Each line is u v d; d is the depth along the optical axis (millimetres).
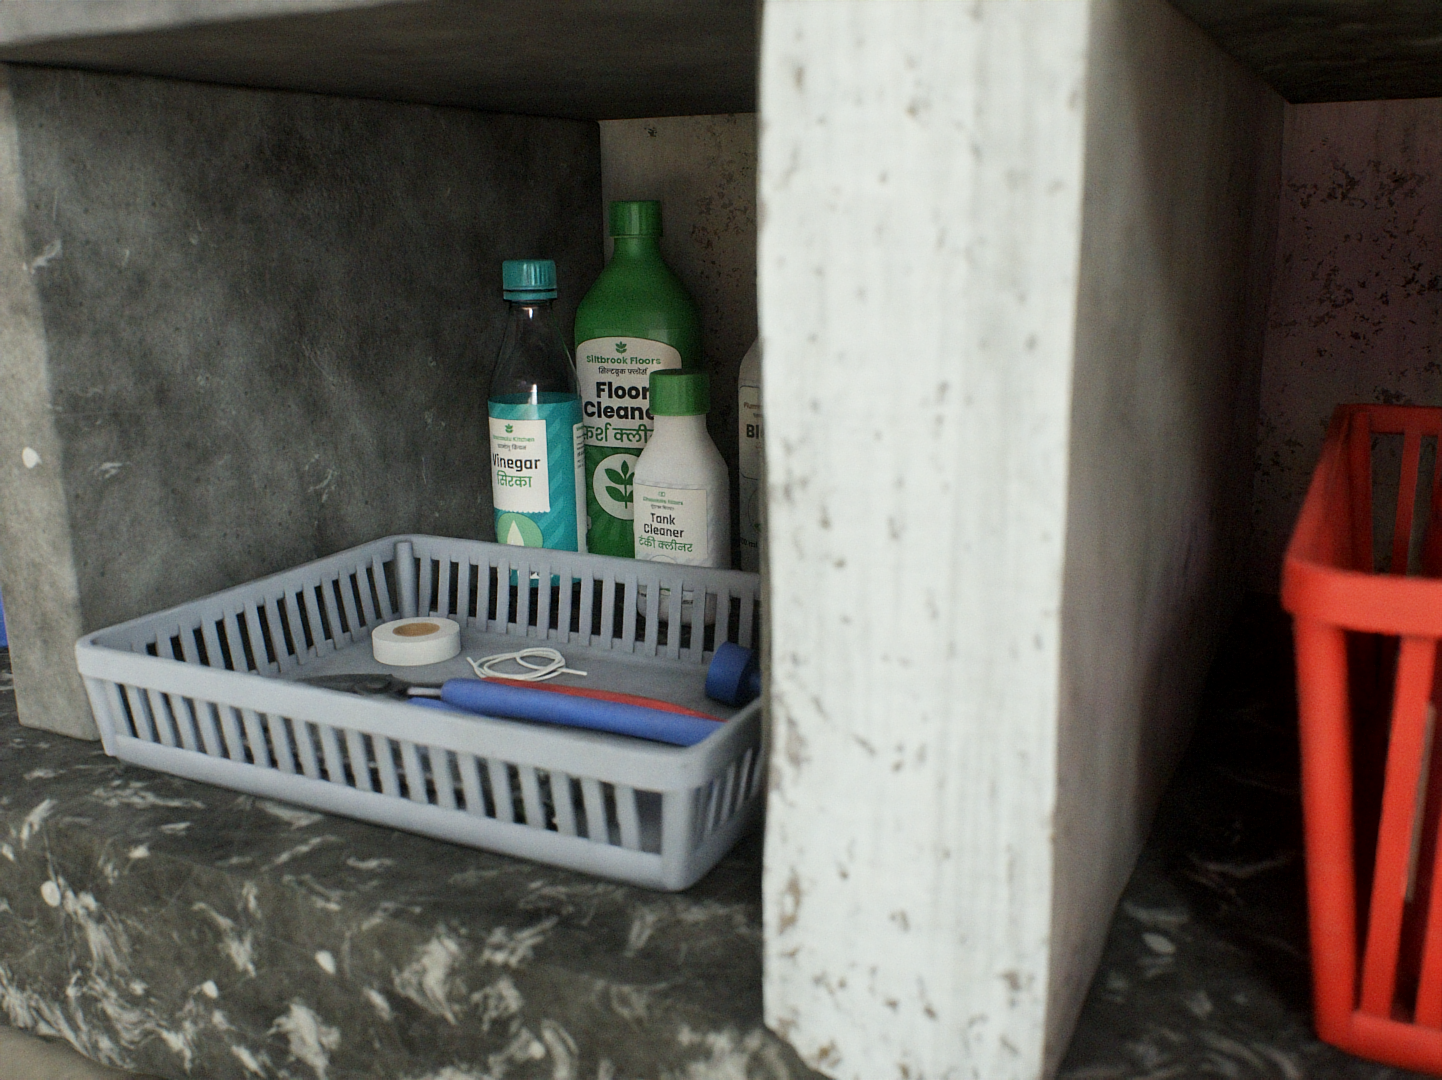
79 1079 580
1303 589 349
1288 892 482
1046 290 323
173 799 574
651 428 903
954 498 346
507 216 890
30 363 596
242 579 710
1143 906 474
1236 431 713
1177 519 524
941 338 337
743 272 971
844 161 338
